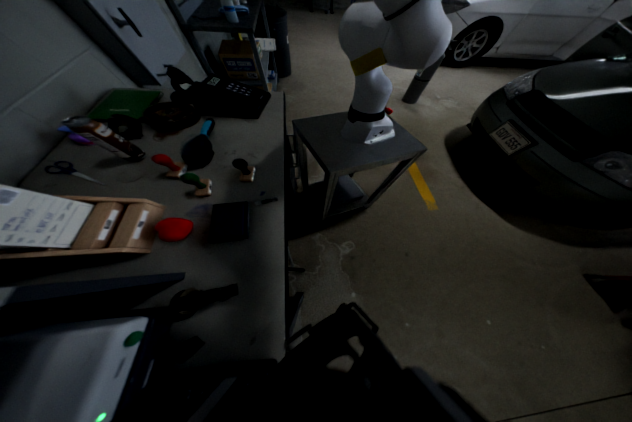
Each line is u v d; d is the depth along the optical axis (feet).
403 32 1.097
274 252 1.205
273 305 1.044
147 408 0.801
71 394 0.586
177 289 1.052
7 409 0.534
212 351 0.918
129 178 1.433
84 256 0.982
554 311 3.742
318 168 5.386
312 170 5.327
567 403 3.000
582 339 3.509
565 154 3.733
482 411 2.877
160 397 0.822
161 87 2.852
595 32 8.588
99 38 1.935
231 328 0.973
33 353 0.598
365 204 4.316
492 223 4.788
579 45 9.128
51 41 1.610
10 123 1.342
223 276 1.106
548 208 5.198
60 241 0.918
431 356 3.202
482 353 3.278
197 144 1.509
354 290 3.683
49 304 0.973
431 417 0.175
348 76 8.670
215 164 1.572
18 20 1.428
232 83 1.977
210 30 3.528
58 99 1.622
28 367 0.582
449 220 4.742
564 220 5.010
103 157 1.525
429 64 1.316
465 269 4.078
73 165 1.461
